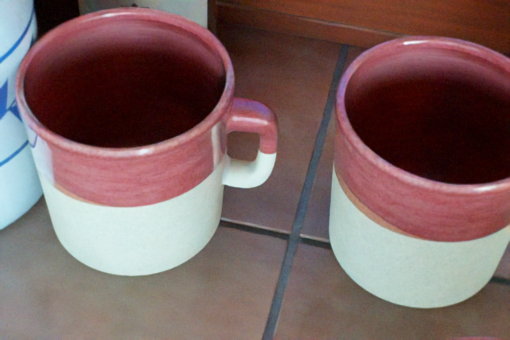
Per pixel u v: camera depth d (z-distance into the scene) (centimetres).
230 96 34.5
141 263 37.6
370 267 36.7
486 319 37.4
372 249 35.8
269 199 41.7
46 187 36.3
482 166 39.8
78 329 36.5
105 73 39.7
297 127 45.1
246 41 49.8
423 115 39.9
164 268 38.3
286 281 38.7
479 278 36.9
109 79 40.0
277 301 37.9
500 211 33.0
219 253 39.4
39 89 36.8
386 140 40.6
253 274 38.7
